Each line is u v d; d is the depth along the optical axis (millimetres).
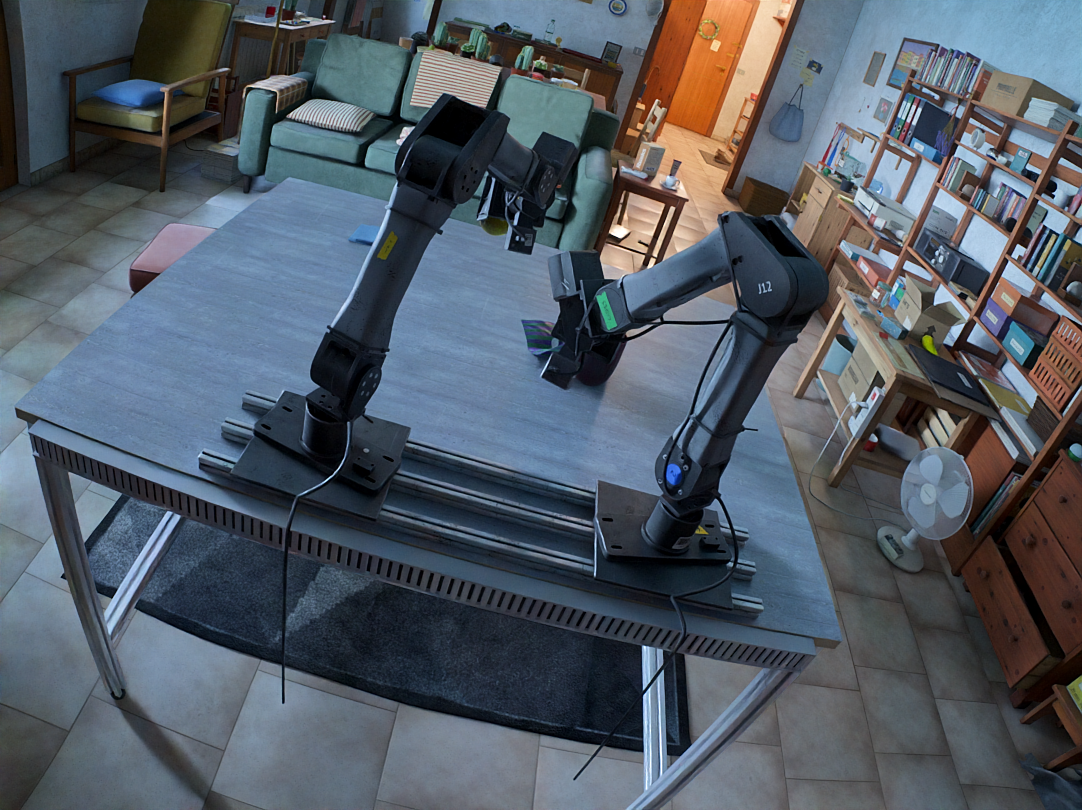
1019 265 2428
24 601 1296
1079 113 2501
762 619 867
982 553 2225
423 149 756
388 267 773
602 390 1224
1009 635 1930
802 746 1615
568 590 829
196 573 1555
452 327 1256
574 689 1616
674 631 824
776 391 3269
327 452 831
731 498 1070
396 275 775
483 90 3513
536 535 887
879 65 4781
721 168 7621
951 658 2022
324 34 4950
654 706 1381
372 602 1664
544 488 946
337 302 1217
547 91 3527
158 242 2166
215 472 802
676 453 827
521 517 886
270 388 971
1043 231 2330
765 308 682
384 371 1086
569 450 1055
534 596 806
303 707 1373
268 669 1421
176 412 869
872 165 4034
